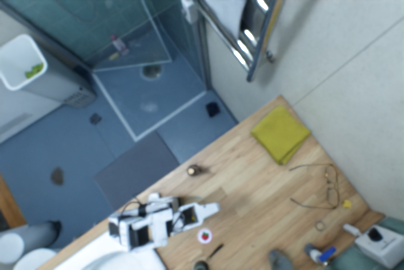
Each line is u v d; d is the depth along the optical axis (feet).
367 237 1.477
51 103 4.802
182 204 1.862
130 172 4.813
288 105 1.994
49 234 4.384
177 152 4.894
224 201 1.863
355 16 0.932
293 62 1.542
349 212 1.839
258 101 2.719
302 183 1.881
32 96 4.311
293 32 1.346
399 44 0.845
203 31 2.856
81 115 5.052
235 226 1.829
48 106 4.826
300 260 1.783
